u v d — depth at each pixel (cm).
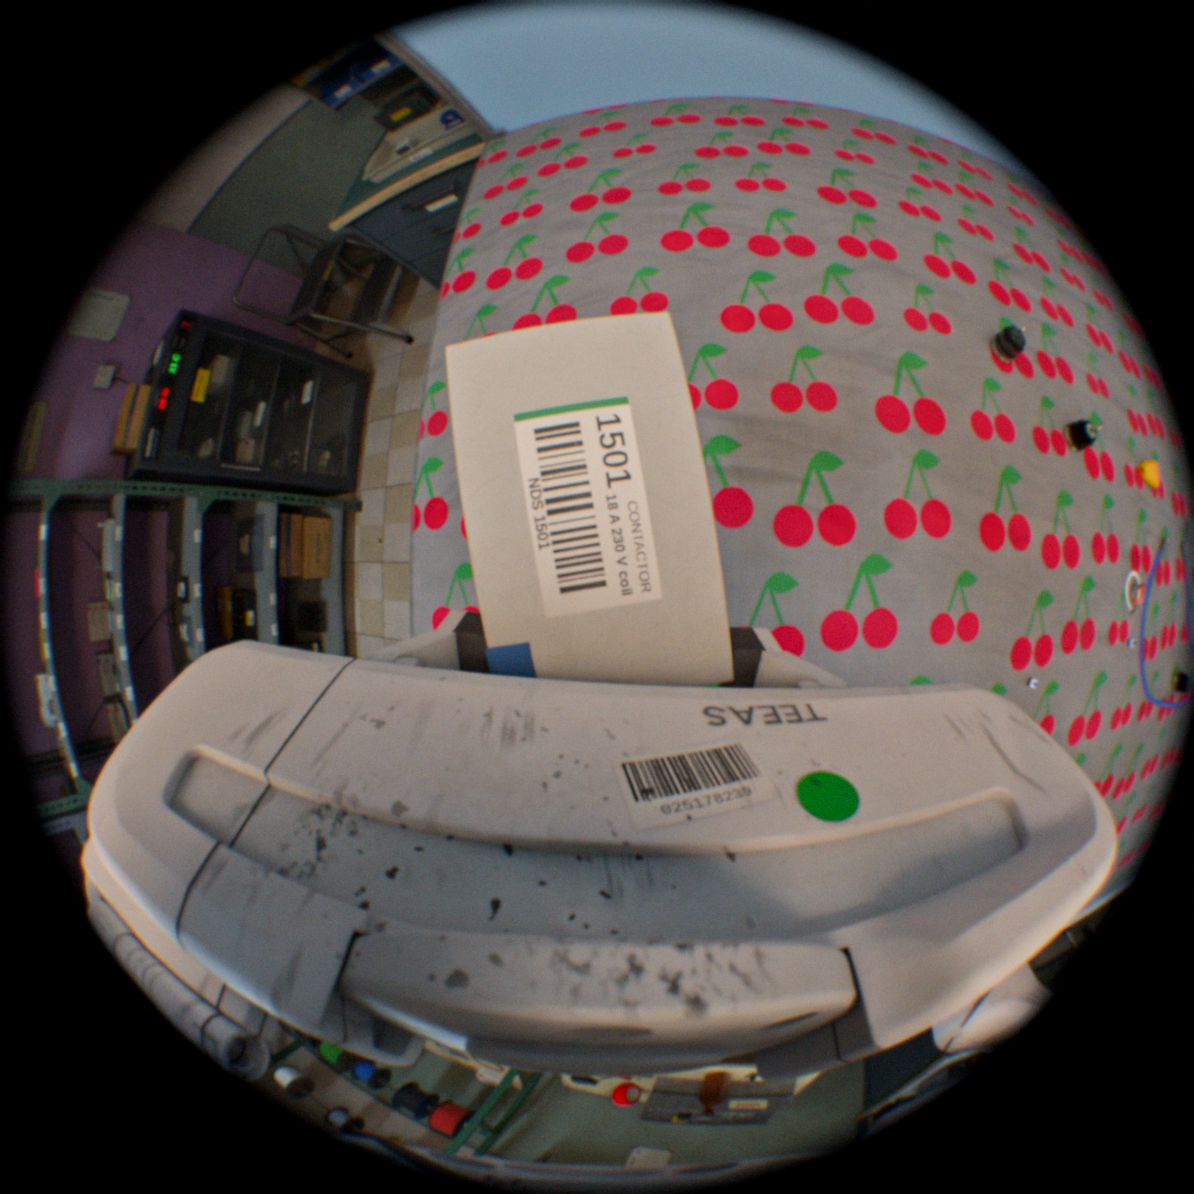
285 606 171.6
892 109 17.2
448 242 85.3
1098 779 21.0
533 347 9.9
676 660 10.8
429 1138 41.0
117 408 67.3
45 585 34.0
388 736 6.1
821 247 30.3
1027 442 25.4
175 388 71.5
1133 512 18.5
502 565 10.5
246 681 6.7
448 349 9.8
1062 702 24.9
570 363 10.0
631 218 36.2
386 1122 42.5
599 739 6.6
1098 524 21.9
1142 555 18.1
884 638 32.5
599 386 10.1
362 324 134.8
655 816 5.2
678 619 10.7
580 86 29.4
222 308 101.8
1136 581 18.9
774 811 5.2
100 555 66.1
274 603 126.0
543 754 6.2
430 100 49.0
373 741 6.0
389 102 44.2
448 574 45.2
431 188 61.4
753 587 36.0
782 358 33.4
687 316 35.7
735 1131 52.0
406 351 155.7
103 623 68.2
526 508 10.3
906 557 31.5
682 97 30.8
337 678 7.3
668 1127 61.6
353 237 120.7
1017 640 27.5
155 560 100.6
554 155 38.0
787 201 30.4
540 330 9.8
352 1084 59.0
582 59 22.6
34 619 37.9
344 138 58.3
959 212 22.0
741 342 34.4
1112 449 19.2
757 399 34.6
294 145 49.6
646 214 35.6
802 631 34.9
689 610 10.7
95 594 70.9
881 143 23.0
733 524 36.2
